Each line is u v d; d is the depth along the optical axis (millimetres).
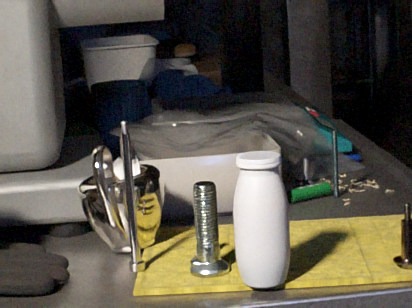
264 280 781
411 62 6381
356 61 7313
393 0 6359
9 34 952
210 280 814
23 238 982
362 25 7207
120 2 988
